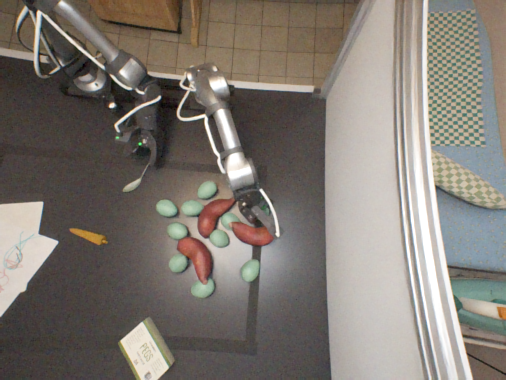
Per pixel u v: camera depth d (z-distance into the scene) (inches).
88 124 40.86
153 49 77.43
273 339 33.81
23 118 40.82
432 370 14.50
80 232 35.97
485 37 36.13
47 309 34.57
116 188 38.43
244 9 81.42
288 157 40.10
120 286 35.15
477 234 30.01
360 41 30.61
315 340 33.89
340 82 36.13
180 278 35.41
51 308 34.59
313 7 81.84
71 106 41.51
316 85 75.54
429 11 37.18
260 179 39.10
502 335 27.16
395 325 19.63
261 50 78.27
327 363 33.36
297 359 33.37
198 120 41.45
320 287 35.39
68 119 40.98
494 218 30.48
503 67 42.92
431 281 15.41
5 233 36.72
